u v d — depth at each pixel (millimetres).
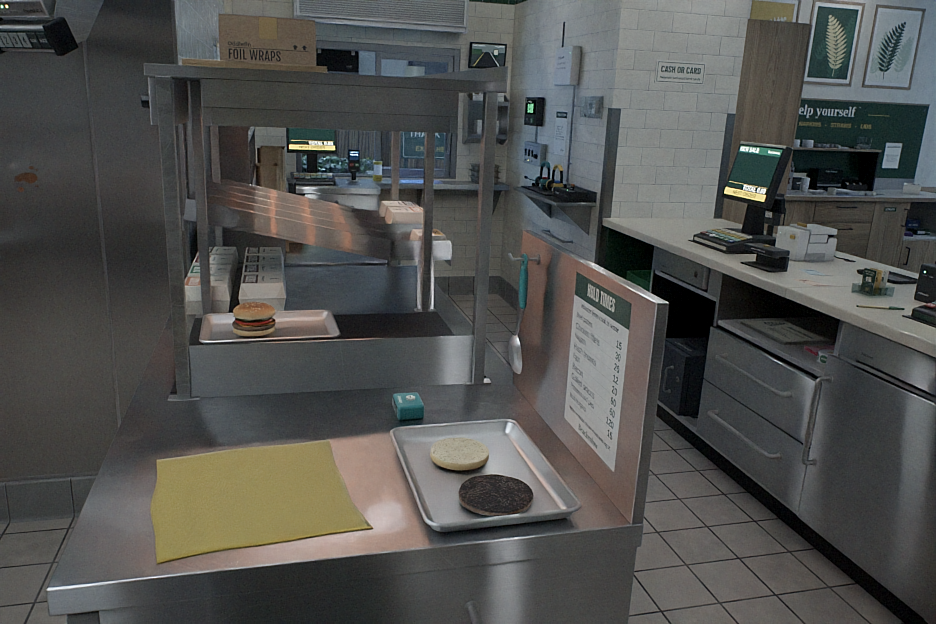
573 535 1082
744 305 3192
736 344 2997
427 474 1224
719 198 4314
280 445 1300
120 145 2417
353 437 1347
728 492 3080
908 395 2185
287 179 5331
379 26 5178
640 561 2583
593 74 4225
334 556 997
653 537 2731
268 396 1511
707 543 2709
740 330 3037
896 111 6585
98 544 1000
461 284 6013
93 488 1138
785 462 2726
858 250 6173
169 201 1365
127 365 2612
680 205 4266
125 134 2412
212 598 971
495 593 1082
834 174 6515
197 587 956
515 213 5657
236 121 1382
